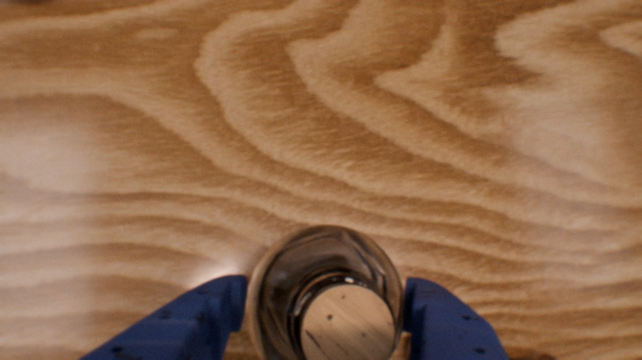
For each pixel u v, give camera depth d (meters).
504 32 0.197
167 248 0.165
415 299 0.081
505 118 0.190
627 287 0.182
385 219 0.176
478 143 0.186
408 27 0.193
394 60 0.189
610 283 0.181
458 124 0.187
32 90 0.170
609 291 0.180
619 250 0.184
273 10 0.187
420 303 0.079
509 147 0.187
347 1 0.192
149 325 0.068
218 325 0.079
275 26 0.186
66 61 0.174
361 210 0.176
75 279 0.160
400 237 0.175
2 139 0.166
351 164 0.179
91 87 0.173
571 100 0.195
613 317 0.179
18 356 0.153
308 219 0.173
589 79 0.198
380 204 0.177
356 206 0.176
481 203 0.182
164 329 0.067
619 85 0.199
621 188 0.189
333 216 0.174
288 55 0.184
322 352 0.069
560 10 0.203
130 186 0.168
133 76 0.176
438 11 0.196
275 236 0.170
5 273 0.158
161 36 0.180
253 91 0.180
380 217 0.176
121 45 0.177
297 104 0.181
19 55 0.172
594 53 0.200
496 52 0.195
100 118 0.171
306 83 0.183
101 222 0.164
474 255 0.177
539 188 0.185
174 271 0.164
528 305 0.176
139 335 0.065
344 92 0.184
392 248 0.174
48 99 0.170
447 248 0.177
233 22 0.184
